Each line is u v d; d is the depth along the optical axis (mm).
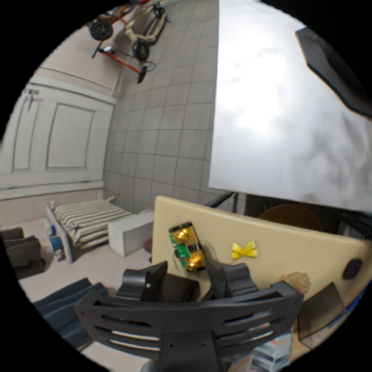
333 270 131
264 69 144
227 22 145
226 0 126
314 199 140
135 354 51
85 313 51
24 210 627
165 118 1075
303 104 132
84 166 1206
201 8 784
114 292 493
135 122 1207
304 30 85
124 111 1266
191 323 56
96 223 794
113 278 578
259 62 145
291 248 162
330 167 127
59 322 172
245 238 188
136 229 846
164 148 1097
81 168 1183
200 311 56
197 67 925
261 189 168
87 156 1211
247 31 137
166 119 1071
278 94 144
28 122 529
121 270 655
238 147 174
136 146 1214
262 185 167
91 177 1305
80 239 638
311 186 141
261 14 112
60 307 229
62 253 583
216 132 183
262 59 142
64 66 592
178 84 1005
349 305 96
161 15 865
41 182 785
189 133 1005
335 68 86
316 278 143
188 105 988
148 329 54
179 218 227
